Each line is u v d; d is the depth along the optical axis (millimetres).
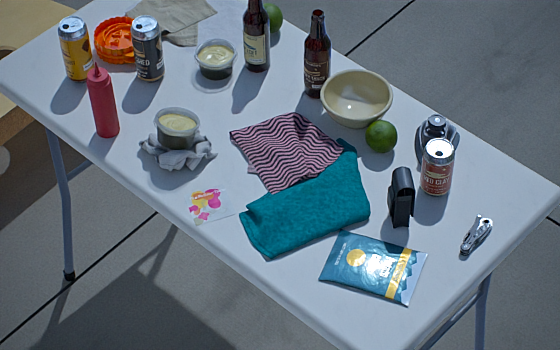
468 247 2401
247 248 2431
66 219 3145
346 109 2674
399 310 2325
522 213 2484
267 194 2518
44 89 2744
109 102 2563
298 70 2776
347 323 2306
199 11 2915
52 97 2727
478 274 2385
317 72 2648
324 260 2408
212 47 2773
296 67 2783
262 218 2448
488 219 2457
